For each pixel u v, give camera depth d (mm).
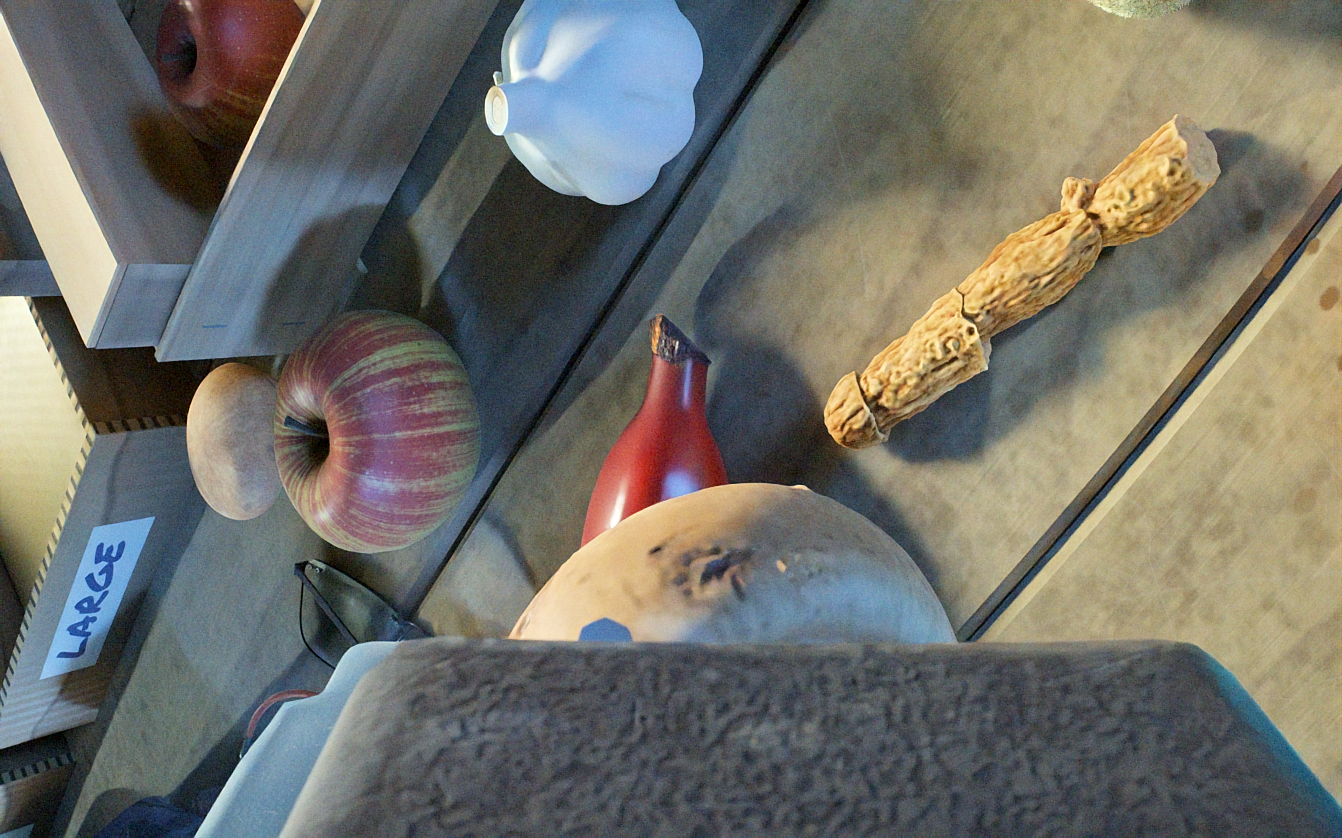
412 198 380
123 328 327
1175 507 254
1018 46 268
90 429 395
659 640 90
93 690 500
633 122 288
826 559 95
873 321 294
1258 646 244
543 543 357
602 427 342
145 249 369
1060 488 269
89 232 317
